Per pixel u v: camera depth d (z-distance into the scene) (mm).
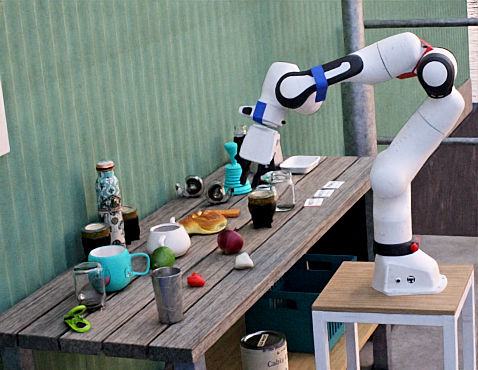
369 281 3496
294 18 5164
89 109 3541
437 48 3262
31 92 3240
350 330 3719
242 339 3789
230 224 3678
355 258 4319
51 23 3318
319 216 3677
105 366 3647
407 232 3370
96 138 3576
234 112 4564
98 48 3570
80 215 3499
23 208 3204
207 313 2953
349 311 3316
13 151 3155
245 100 4682
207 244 3501
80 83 3466
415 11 7180
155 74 3941
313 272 4413
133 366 3852
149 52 3869
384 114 6572
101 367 3638
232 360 4063
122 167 3742
